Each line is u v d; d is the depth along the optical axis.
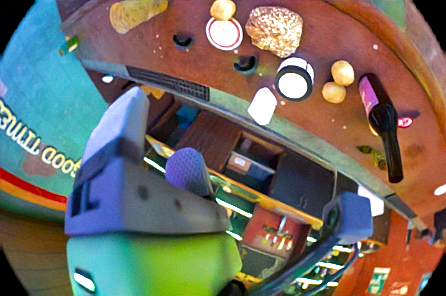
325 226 0.063
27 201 0.421
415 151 0.169
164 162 2.485
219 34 0.273
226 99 0.501
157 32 0.317
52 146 0.725
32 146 0.486
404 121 0.152
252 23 0.207
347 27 0.129
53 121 0.670
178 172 0.124
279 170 1.945
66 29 0.323
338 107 0.282
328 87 0.232
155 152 2.460
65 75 0.611
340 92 0.221
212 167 1.899
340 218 0.052
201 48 0.330
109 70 0.650
